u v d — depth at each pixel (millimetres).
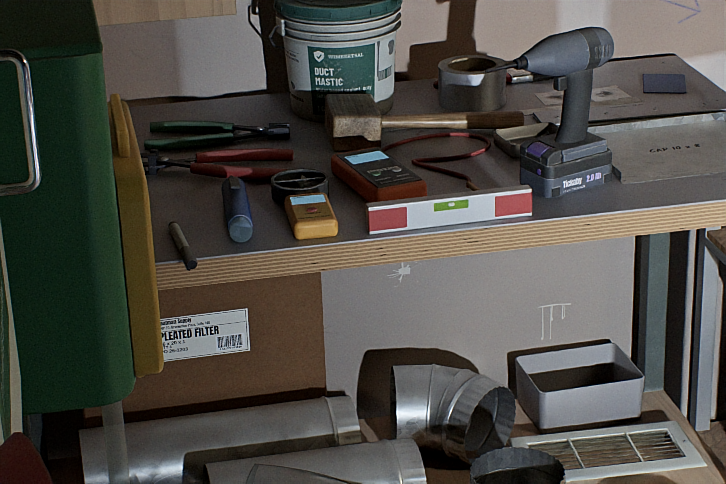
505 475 2644
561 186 2300
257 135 2565
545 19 2852
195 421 2731
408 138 2533
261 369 2840
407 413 2824
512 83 2778
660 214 2265
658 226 2272
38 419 2858
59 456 2983
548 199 2298
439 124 2543
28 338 1409
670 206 2263
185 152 2526
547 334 3092
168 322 2767
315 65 2588
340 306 2982
